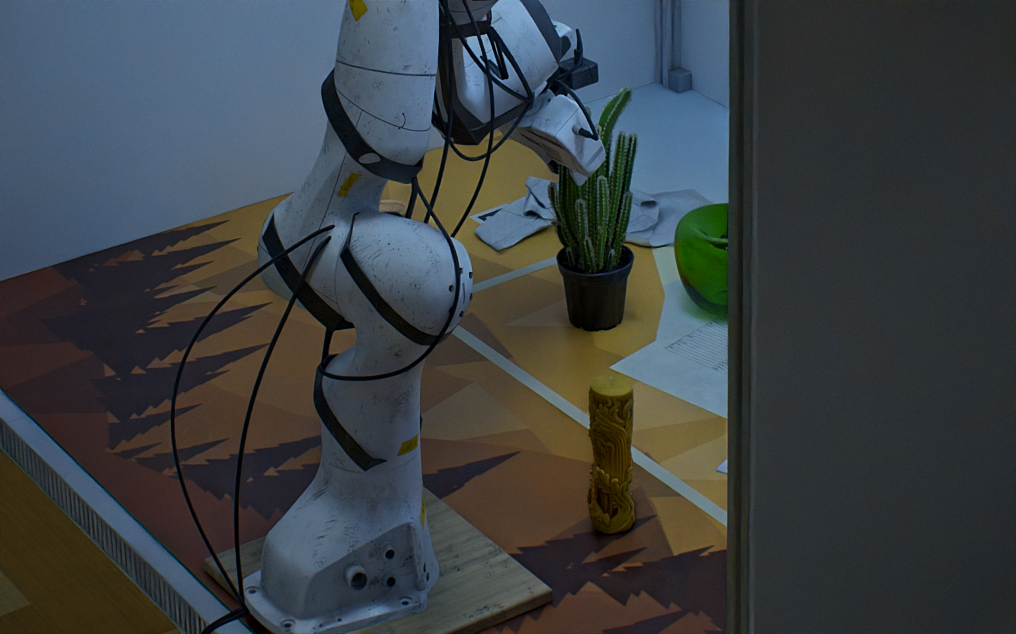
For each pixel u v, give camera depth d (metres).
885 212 2.200
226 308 3.778
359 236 2.970
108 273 3.886
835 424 2.229
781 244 2.145
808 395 2.203
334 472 3.053
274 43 4.032
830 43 2.121
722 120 4.312
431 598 3.086
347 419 3.020
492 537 3.227
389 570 3.058
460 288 2.947
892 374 2.251
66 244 3.919
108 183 3.933
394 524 3.049
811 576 2.257
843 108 2.146
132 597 4.740
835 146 2.151
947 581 2.353
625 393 3.177
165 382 3.592
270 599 3.068
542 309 3.749
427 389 3.555
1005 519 2.376
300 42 4.057
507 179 4.135
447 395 3.539
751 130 2.107
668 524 3.242
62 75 3.848
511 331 3.693
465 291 2.956
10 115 3.818
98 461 3.413
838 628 2.291
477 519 3.264
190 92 3.972
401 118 2.953
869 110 2.162
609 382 3.200
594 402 3.187
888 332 2.237
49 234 3.900
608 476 3.203
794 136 2.124
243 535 3.247
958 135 2.225
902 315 2.241
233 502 3.315
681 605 3.087
